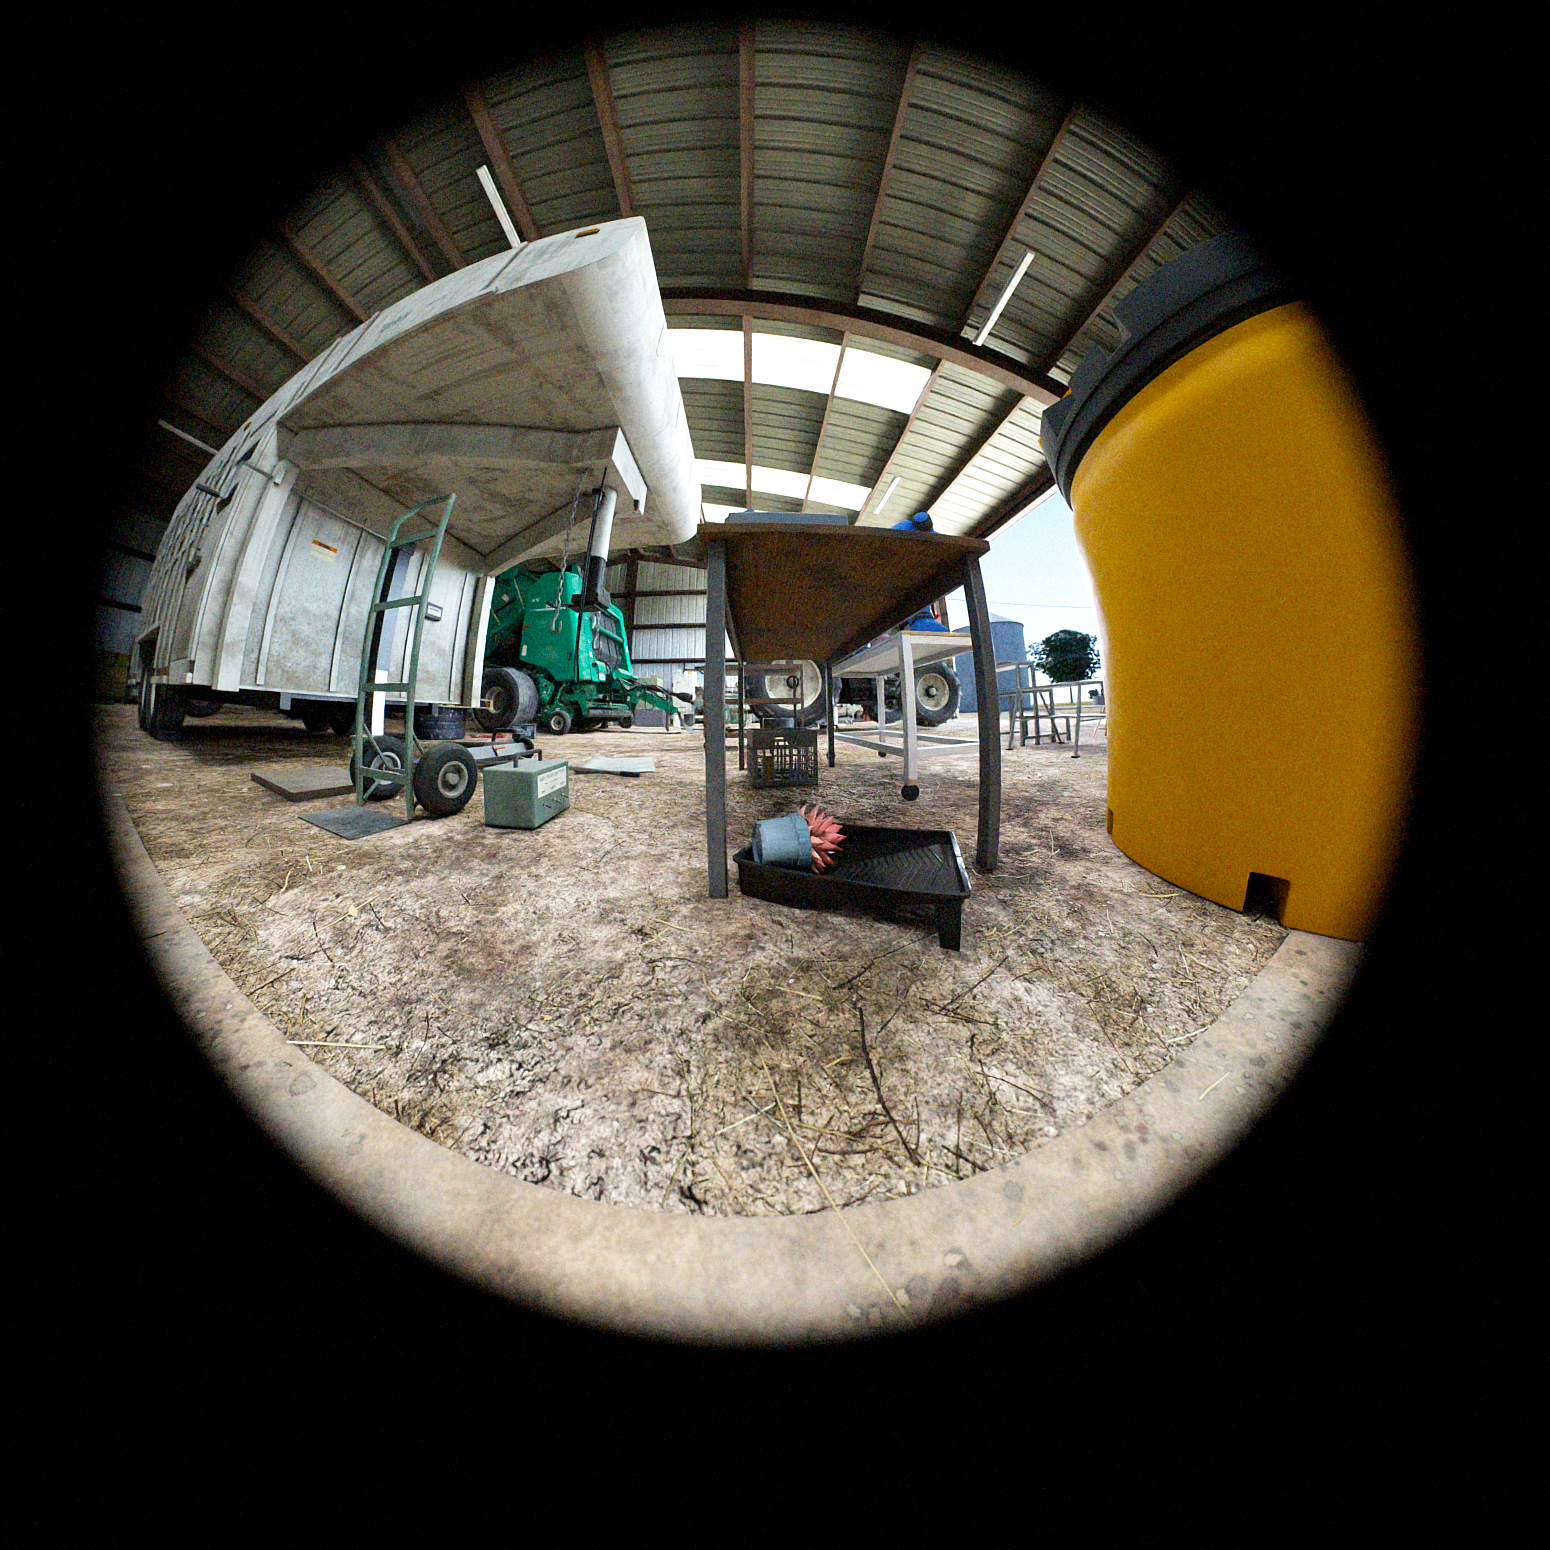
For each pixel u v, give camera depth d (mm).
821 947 382
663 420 1437
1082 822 642
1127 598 444
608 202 1645
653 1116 142
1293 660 145
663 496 1970
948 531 7317
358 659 1291
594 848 710
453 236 1506
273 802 458
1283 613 155
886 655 1611
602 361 966
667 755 2580
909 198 1428
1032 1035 173
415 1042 137
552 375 975
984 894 451
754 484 7270
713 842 536
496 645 5026
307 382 562
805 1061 203
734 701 2986
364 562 1274
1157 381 252
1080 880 406
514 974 274
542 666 4707
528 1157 83
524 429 1213
